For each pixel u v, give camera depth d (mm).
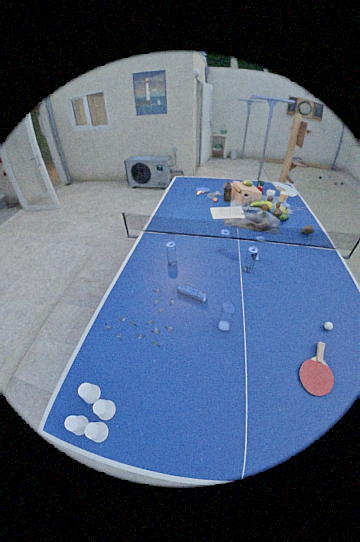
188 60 2743
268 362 771
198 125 4617
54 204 3559
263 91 4682
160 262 1246
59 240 2808
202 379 735
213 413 645
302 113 4799
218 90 4908
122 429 608
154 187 4228
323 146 5318
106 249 2605
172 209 1787
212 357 798
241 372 748
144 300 1025
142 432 603
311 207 3461
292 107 4732
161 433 601
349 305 956
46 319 1797
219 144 5936
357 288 1039
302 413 618
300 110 4755
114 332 891
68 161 4454
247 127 5474
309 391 664
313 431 561
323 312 935
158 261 1254
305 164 2530
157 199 3750
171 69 2902
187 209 1781
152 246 1374
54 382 1372
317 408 622
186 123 3550
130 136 3877
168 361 790
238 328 894
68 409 646
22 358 1497
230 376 739
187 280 1124
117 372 757
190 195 2015
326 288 1051
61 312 1863
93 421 622
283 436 569
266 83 4497
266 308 970
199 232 1494
